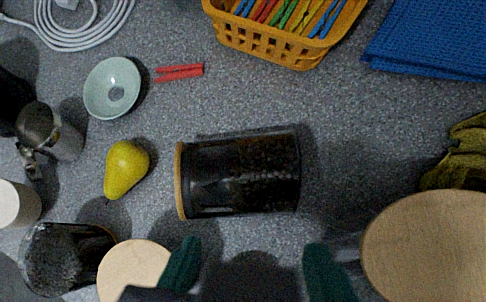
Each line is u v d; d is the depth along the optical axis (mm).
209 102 411
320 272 146
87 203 485
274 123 377
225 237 398
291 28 360
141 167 398
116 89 455
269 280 93
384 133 332
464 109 307
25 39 547
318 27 348
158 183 437
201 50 417
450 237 215
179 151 330
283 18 363
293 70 370
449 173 291
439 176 296
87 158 487
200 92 416
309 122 362
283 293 87
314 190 358
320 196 355
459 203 214
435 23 311
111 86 465
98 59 484
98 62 484
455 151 304
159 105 440
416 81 322
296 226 365
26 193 446
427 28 314
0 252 1749
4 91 464
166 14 439
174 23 434
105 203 460
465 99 306
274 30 313
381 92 334
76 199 494
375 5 339
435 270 218
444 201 217
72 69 504
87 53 492
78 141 470
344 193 346
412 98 323
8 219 422
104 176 474
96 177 480
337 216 348
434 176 298
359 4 284
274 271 97
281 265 370
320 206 355
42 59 530
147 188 444
